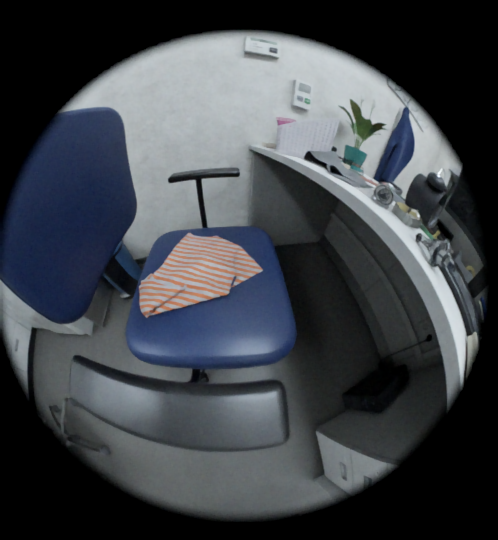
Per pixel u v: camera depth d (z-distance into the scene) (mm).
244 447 57
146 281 341
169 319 308
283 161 330
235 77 217
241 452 357
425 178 98
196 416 70
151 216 731
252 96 315
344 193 184
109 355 581
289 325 313
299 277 984
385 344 586
